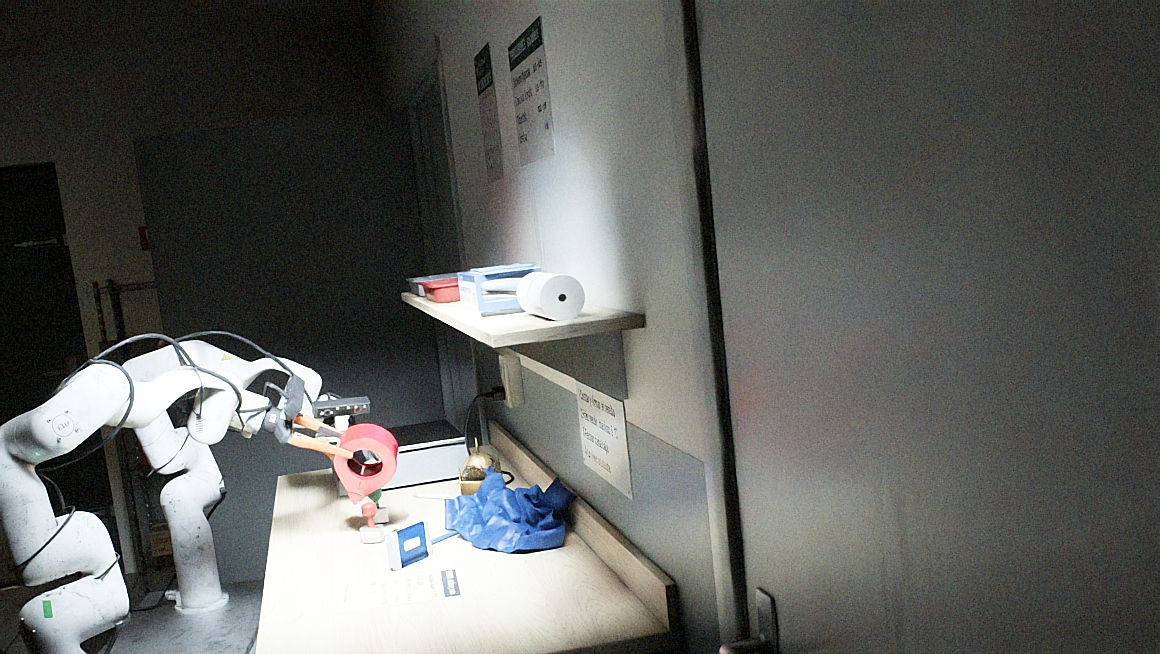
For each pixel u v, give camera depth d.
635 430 1.621
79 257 5.203
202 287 4.127
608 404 1.748
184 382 1.896
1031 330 0.693
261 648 1.655
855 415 0.942
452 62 2.863
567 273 1.915
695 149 1.201
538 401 2.339
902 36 0.790
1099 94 0.607
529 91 1.996
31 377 5.340
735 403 1.215
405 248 4.156
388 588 1.863
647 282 1.466
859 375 0.925
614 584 1.749
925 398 0.827
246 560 4.282
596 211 1.669
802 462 1.062
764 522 1.180
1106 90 0.601
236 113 5.231
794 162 0.989
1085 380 0.650
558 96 1.802
